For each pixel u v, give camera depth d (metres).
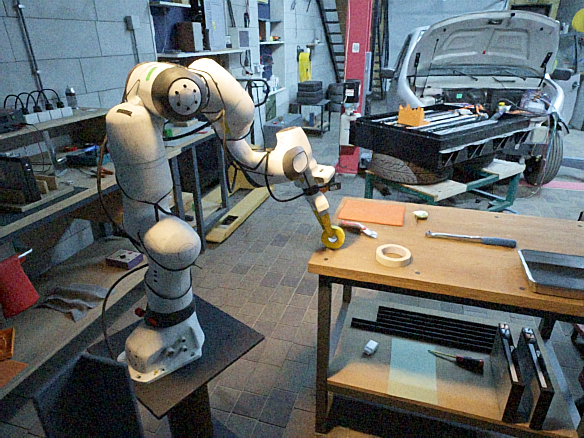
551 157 3.870
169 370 0.995
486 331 1.696
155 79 0.765
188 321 1.026
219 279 2.612
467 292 1.139
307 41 6.718
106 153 2.033
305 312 2.301
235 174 1.099
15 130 1.789
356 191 4.073
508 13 3.654
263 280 2.601
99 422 0.304
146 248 0.890
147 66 0.815
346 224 1.468
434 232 1.447
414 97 3.983
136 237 0.917
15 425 1.649
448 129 2.818
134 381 0.971
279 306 2.352
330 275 1.250
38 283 2.190
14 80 2.022
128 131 0.789
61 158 2.047
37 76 2.137
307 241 3.090
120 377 0.273
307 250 2.961
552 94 3.932
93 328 2.183
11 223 1.381
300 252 2.934
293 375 1.877
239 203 3.565
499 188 4.144
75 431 0.281
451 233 1.440
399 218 1.523
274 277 2.632
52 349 1.732
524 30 3.815
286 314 2.284
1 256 2.068
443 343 1.641
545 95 3.914
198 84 0.790
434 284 1.159
